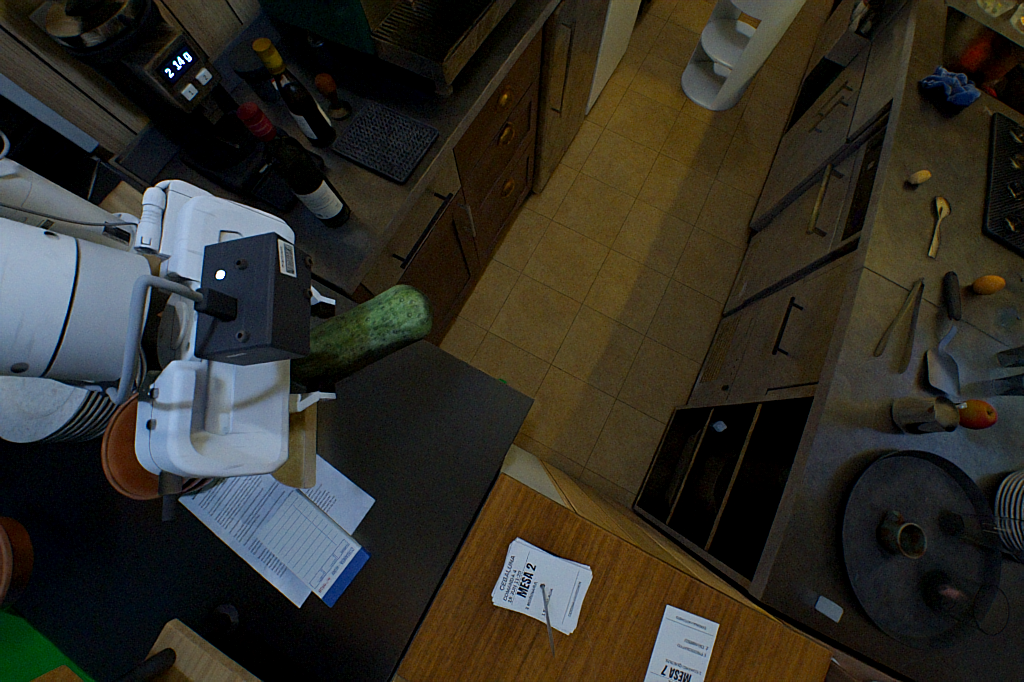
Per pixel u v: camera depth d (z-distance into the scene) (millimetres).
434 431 522
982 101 863
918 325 708
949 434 656
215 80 548
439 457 514
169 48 474
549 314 1625
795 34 2071
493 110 950
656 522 1125
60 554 473
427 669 443
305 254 206
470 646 450
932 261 743
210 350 171
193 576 472
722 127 1885
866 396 672
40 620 452
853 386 676
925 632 571
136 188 613
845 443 651
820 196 1072
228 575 473
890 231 759
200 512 491
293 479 476
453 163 896
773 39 1527
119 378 182
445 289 1295
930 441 653
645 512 1232
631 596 466
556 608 444
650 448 1495
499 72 822
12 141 540
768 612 611
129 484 427
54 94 560
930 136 826
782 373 957
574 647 451
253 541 484
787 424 914
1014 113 859
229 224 235
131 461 448
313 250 706
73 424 440
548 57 1057
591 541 482
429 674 442
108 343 161
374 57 825
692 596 466
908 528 584
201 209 220
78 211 477
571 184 1784
